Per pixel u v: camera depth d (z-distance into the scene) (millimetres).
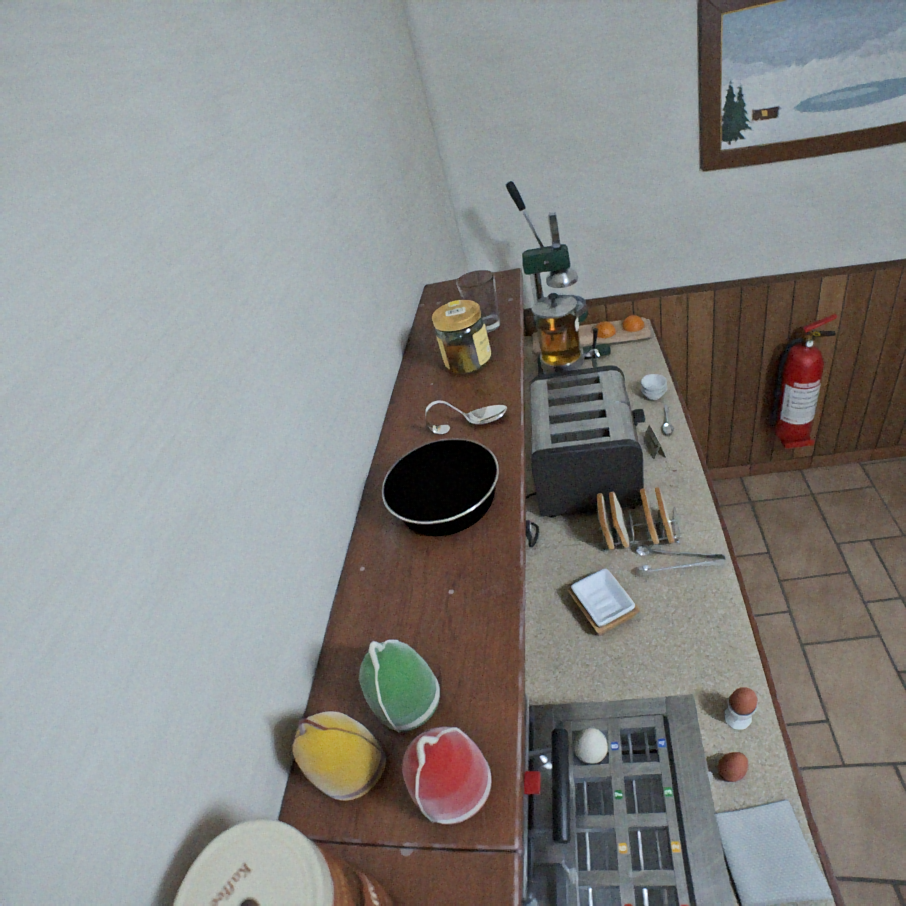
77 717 301
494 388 912
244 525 507
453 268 1681
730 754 834
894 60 1391
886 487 2227
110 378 364
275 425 584
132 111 400
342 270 814
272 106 634
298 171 694
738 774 813
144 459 390
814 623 1880
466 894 400
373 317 928
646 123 1582
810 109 1486
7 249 292
